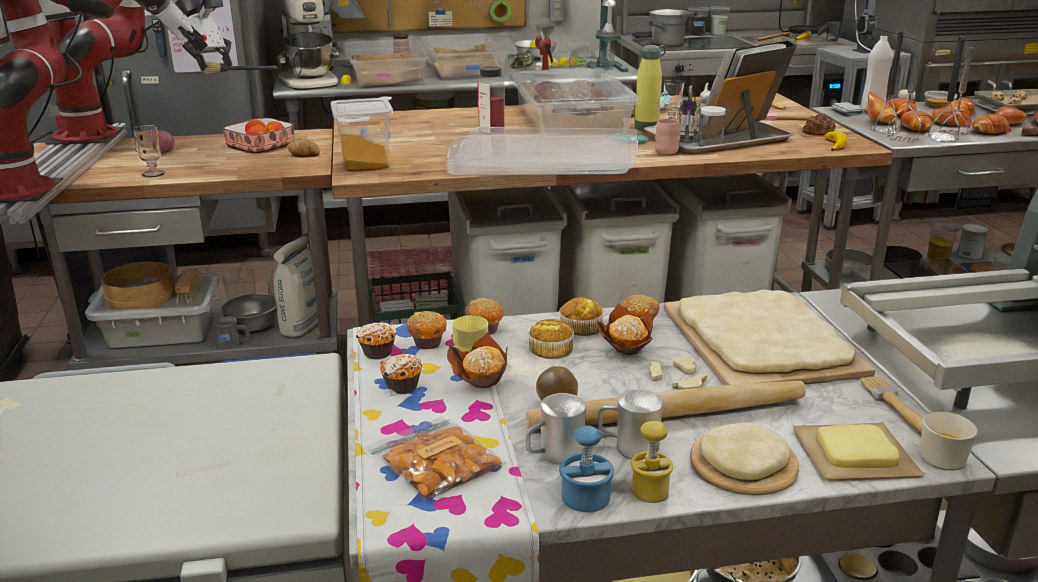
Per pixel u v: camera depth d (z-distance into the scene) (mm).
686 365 1732
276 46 5033
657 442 1354
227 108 4173
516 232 3117
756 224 3273
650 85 3210
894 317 1936
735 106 3144
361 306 3055
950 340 1840
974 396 1645
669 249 3271
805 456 1480
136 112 4112
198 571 1321
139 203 2848
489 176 2820
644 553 1472
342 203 4661
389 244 4757
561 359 1778
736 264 3330
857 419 1579
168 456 1552
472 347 1717
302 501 1438
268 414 1670
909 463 1455
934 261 3709
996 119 3226
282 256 3088
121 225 2851
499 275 3182
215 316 3385
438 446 1450
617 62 4838
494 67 3197
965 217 5071
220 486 1475
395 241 4796
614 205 3176
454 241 3622
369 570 1286
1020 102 3517
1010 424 1562
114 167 2991
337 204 4659
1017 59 4712
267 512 1414
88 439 1600
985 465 1460
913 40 4660
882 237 3292
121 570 1330
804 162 2985
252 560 1362
